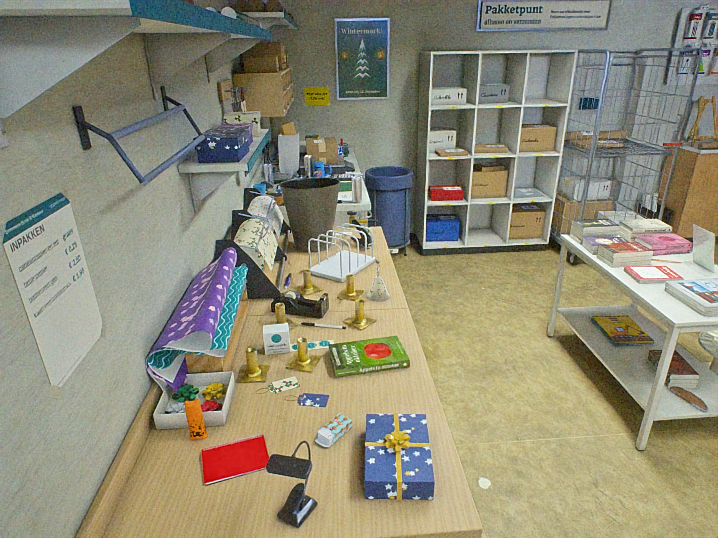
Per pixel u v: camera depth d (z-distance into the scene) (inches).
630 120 179.42
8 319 28.30
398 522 37.46
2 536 26.99
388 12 158.76
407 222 175.99
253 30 60.96
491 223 190.97
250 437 45.89
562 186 177.65
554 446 92.17
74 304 35.52
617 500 81.07
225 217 89.26
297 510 37.25
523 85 154.65
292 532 36.81
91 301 38.05
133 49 49.04
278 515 37.71
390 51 163.60
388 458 40.71
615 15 164.37
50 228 32.90
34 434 30.24
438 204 168.24
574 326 116.18
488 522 77.66
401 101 170.48
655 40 168.63
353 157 158.80
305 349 55.33
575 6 162.06
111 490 38.37
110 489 38.21
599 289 150.94
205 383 52.64
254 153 68.00
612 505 80.21
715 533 75.37
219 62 79.89
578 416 99.52
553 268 165.60
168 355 51.11
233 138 61.89
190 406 44.06
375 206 169.39
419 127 171.17
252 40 78.94
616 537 74.99
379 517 37.88
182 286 61.63
